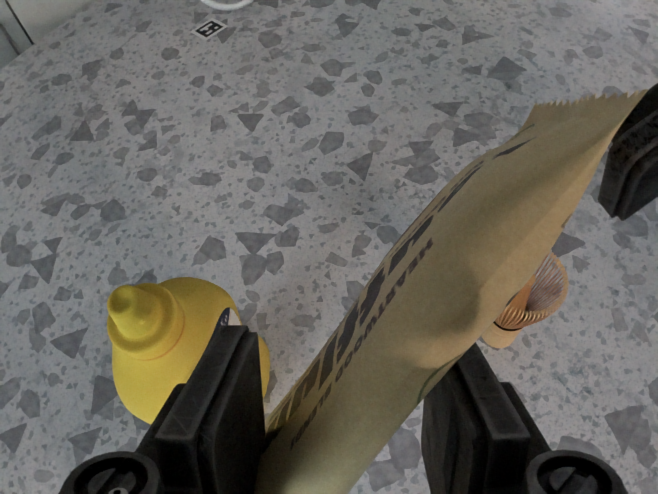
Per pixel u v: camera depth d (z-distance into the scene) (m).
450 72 0.559
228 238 0.467
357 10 0.646
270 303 0.426
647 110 0.081
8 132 0.602
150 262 0.462
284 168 0.505
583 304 0.394
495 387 0.068
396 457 0.348
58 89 0.636
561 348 0.377
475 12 0.622
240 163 0.516
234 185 0.501
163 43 0.658
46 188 0.533
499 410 0.062
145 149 0.545
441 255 0.060
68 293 0.453
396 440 0.355
